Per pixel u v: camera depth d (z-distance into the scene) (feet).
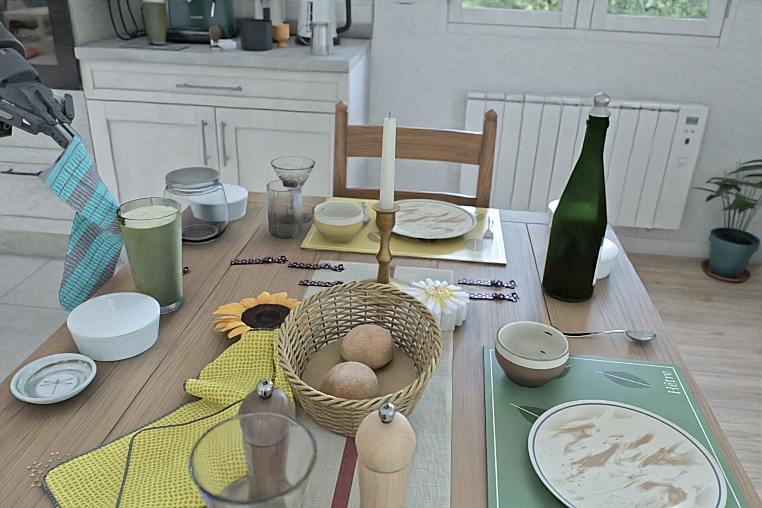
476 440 2.406
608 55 8.715
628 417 2.464
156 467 2.191
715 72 8.655
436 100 9.240
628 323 3.215
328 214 4.072
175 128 7.796
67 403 2.508
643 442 2.373
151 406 2.514
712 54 8.561
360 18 8.839
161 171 8.066
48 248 8.977
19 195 8.444
